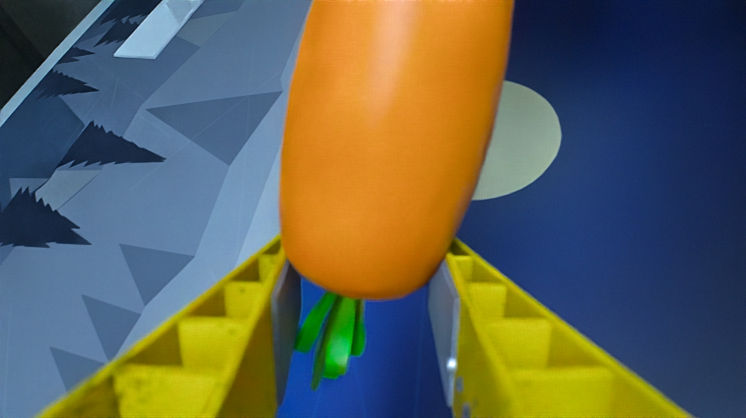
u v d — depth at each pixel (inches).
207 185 18.67
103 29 27.56
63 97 24.66
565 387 2.78
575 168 15.40
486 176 16.01
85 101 23.90
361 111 3.69
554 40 18.64
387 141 3.70
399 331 13.90
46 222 19.78
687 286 12.64
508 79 18.07
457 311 3.87
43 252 18.88
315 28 3.89
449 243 4.45
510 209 15.16
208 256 16.85
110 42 26.50
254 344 3.28
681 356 11.77
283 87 20.72
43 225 19.73
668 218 13.78
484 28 3.69
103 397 2.67
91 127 22.56
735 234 13.04
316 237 4.06
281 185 4.39
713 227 13.31
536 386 2.77
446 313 4.23
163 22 25.84
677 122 15.42
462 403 3.69
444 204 4.03
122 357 2.87
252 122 19.99
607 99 16.56
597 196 14.70
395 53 3.57
